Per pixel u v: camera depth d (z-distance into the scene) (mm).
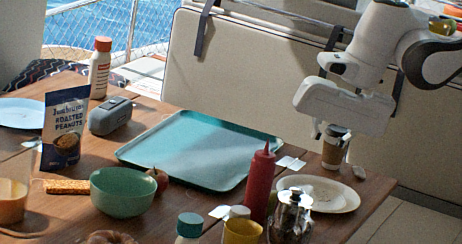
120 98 2673
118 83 3530
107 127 2583
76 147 2395
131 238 2078
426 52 1990
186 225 1884
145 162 2489
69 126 2358
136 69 4285
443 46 1997
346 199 2474
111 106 2612
